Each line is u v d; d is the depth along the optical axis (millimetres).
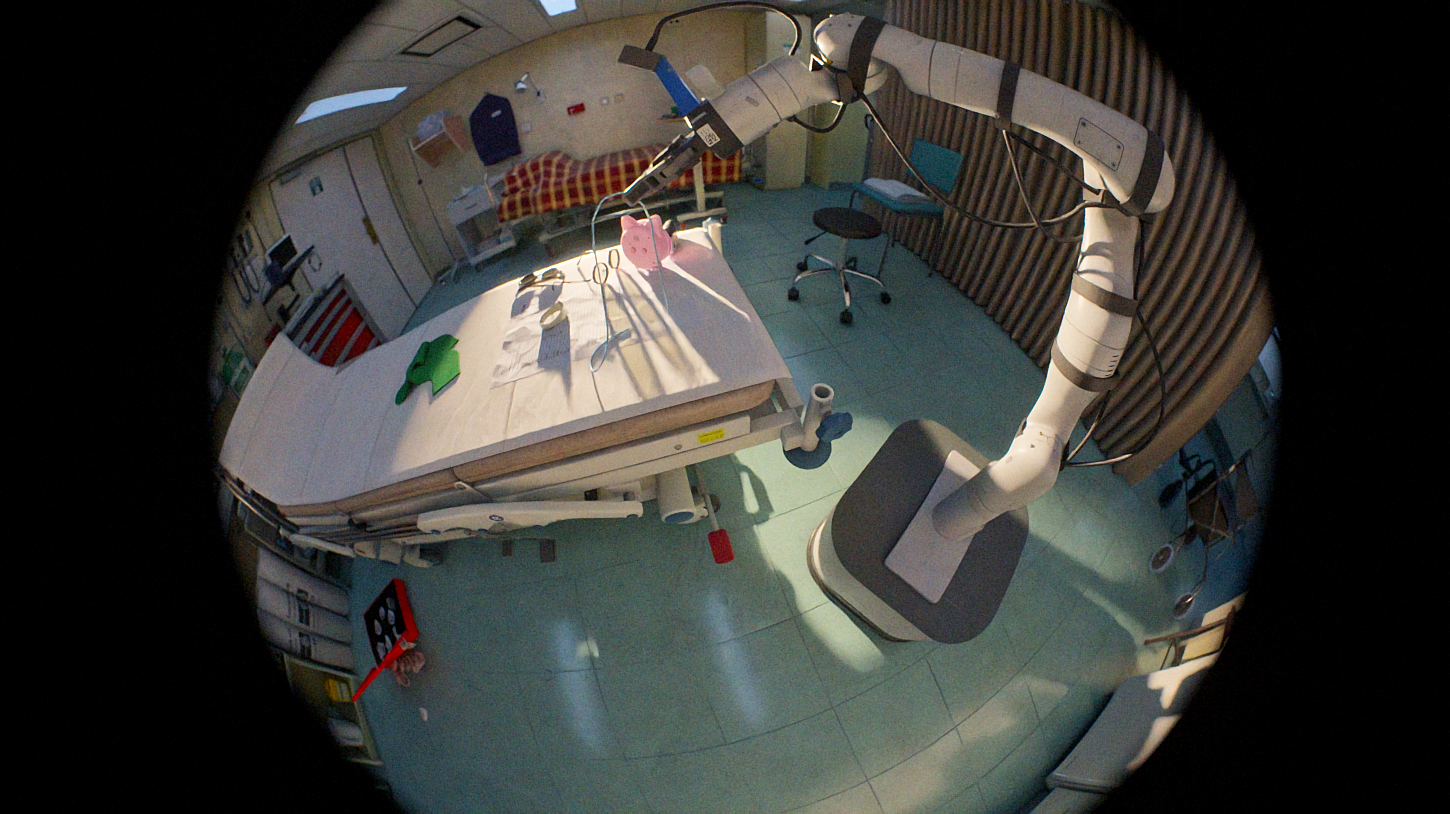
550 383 463
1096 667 353
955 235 1570
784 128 2289
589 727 489
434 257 2175
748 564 819
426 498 376
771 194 2747
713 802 361
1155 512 625
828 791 372
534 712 482
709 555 836
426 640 522
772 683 608
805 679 610
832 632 687
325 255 676
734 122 247
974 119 1001
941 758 374
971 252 1508
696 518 845
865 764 418
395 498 342
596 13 1032
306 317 455
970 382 1210
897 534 575
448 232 2093
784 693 588
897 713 510
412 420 418
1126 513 696
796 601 749
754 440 544
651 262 635
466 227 1963
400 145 1085
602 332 534
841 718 526
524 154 1969
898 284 1684
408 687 356
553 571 780
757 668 636
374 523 340
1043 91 93
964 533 507
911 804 280
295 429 283
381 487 323
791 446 544
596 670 608
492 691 489
